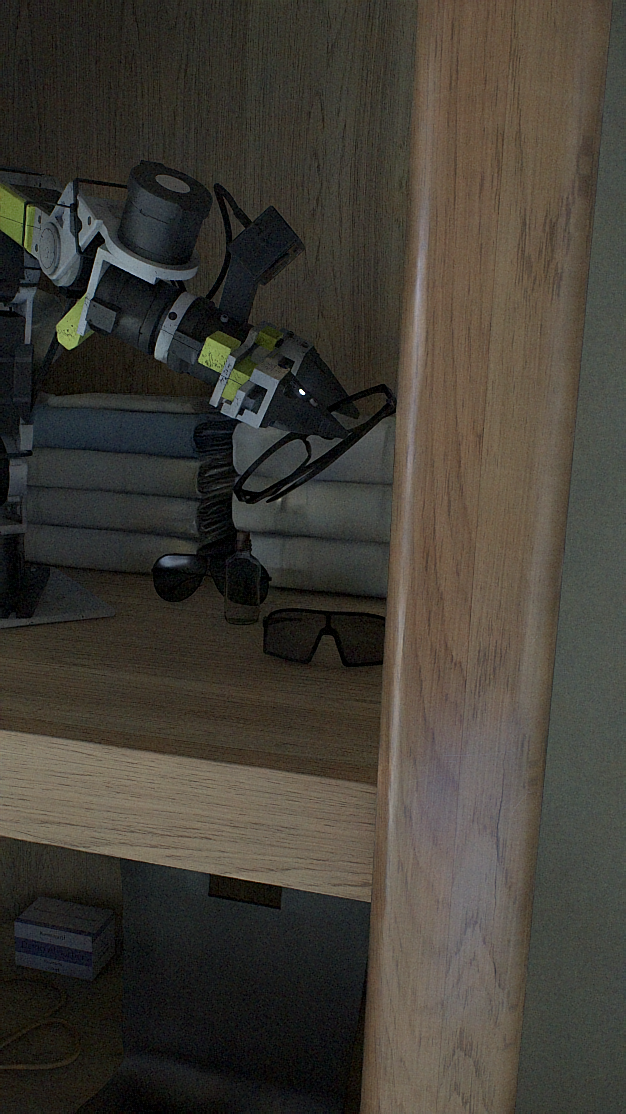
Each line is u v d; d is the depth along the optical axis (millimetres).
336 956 1349
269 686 880
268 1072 1376
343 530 1189
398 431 551
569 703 1117
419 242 523
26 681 870
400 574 560
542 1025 1199
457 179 510
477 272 516
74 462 1282
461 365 527
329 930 1351
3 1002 1616
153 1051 1422
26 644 977
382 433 1163
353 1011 1343
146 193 687
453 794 573
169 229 702
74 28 1498
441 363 529
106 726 773
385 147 1410
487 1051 599
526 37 489
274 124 1446
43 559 1320
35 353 1444
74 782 748
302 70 1421
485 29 493
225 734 765
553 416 521
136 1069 1425
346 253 1453
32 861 1808
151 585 1241
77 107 1520
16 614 1032
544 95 492
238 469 1223
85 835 754
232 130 1464
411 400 540
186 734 763
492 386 525
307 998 1359
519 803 566
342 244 1452
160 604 1149
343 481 1198
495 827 570
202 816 723
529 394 520
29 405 1056
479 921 584
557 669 1113
